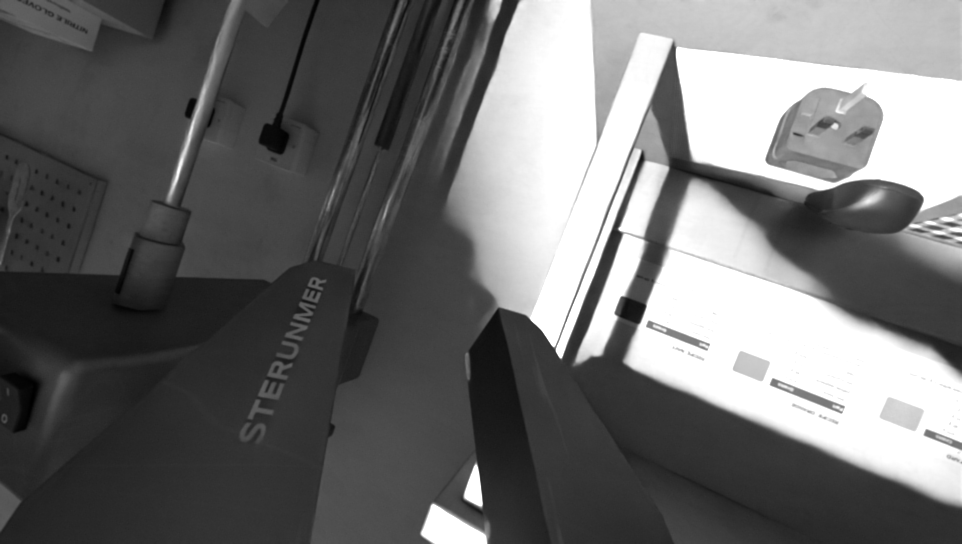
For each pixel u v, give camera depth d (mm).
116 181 847
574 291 290
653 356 554
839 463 492
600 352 573
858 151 262
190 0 817
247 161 758
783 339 513
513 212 616
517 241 612
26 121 935
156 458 57
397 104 545
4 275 305
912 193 350
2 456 245
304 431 69
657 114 398
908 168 329
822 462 497
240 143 764
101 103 871
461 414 622
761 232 491
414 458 639
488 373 116
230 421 65
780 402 511
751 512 485
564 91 605
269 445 65
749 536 422
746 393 522
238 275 750
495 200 625
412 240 659
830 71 256
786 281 482
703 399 535
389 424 654
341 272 101
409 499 638
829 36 231
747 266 494
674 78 328
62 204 888
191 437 61
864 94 246
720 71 296
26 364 243
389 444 652
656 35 285
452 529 287
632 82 286
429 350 642
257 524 57
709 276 540
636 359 559
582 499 86
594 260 511
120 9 750
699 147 435
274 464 64
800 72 267
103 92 871
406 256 660
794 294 513
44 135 916
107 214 849
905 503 473
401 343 655
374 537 651
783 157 280
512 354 109
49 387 237
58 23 737
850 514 487
